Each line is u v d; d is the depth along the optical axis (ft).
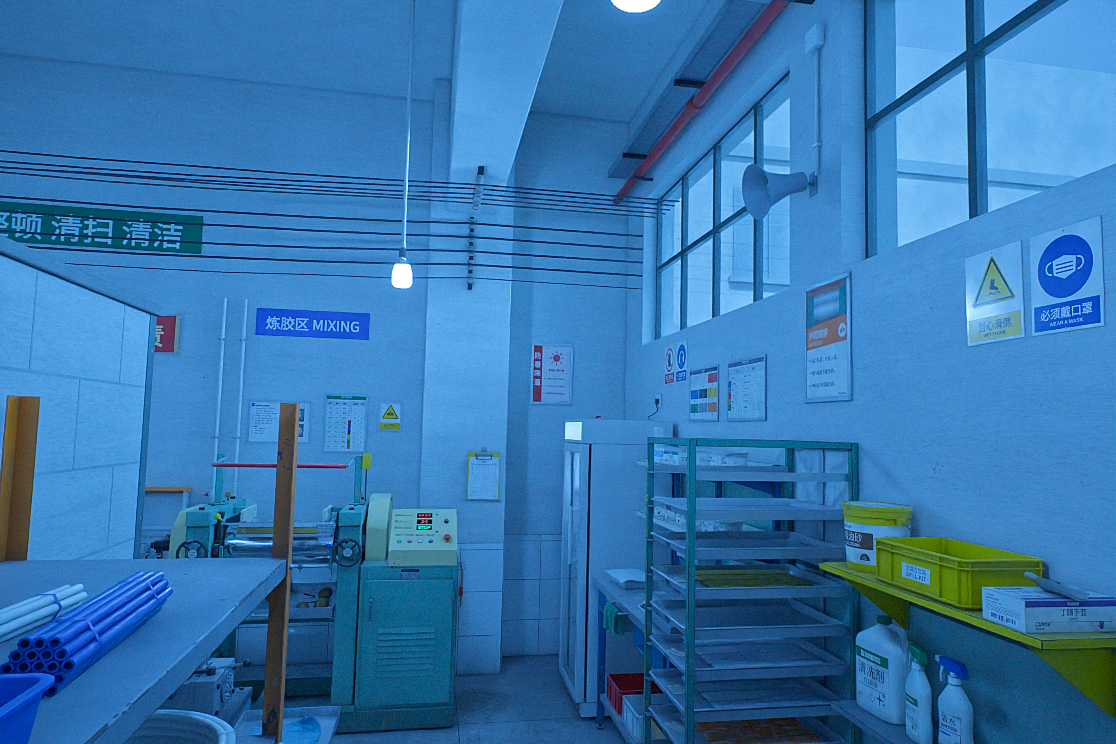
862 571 7.125
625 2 4.043
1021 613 5.049
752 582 8.673
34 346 4.525
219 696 7.508
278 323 17.092
